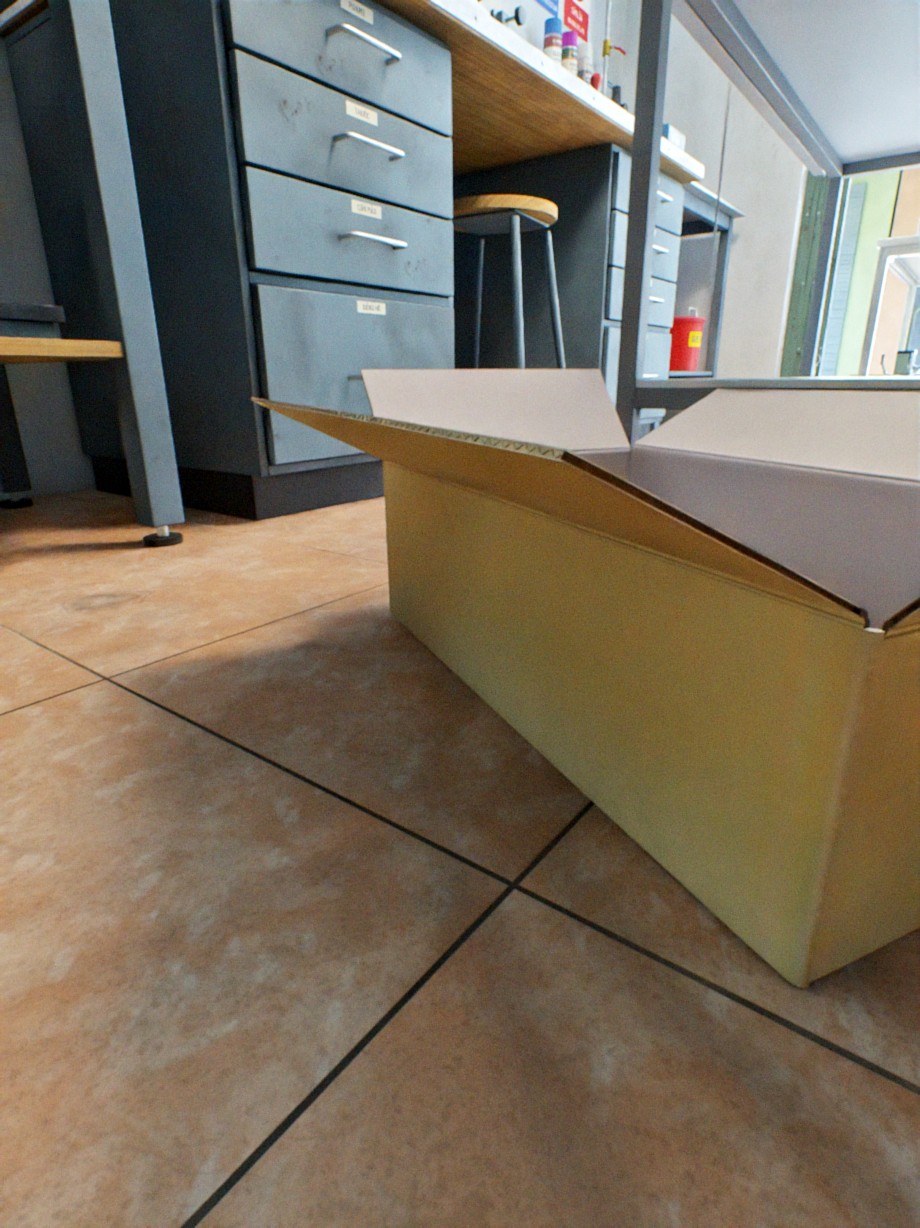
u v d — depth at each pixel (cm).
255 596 75.8
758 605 25.4
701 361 308.3
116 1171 20.9
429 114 122.3
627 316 103.2
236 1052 24.5
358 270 116.1
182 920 30.5
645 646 32.1
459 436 20.2
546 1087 23.2
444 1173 20.8
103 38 79.7
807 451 58.3
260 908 31.2
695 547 21.7
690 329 277.5
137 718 48.7
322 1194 20.2
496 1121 22.2
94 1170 20.9
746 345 295.3
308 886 32.5
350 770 42.1
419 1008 26.2
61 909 31.2
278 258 103.3
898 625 21.2
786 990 26.9
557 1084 23.3
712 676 28.3
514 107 154.5
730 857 28.8
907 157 182.4
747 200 280.5
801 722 24.4
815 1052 24.4
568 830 36.4
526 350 208.4
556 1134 21.8
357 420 29.7
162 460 95.4
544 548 39.3
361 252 115.9
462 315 218.8
